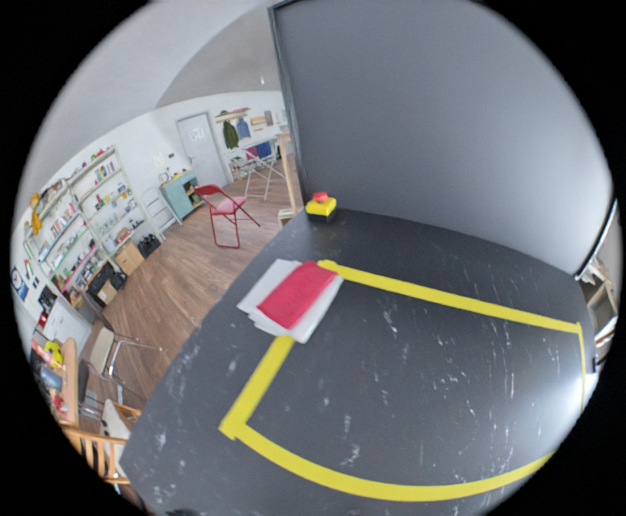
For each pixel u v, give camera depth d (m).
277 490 0.091
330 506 0.067
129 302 1.443
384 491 0.076
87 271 1.097
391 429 0.155
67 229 0.751
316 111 0.381
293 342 0.281
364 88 0.288
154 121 1.711
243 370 0.248
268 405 0.204
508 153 0.202
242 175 3.978
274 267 0.415
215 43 0.685
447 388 0.175
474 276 0.308
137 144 1.637
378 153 0.403
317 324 0.302
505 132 0.174
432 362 0.213
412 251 0.396
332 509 0.061
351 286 0.351
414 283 0.331
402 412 0.170
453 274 0.326
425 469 0.086
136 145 1.627
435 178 0.370
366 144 0.399
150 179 2.194
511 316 0.210
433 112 0.257
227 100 2.890
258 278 0.401
